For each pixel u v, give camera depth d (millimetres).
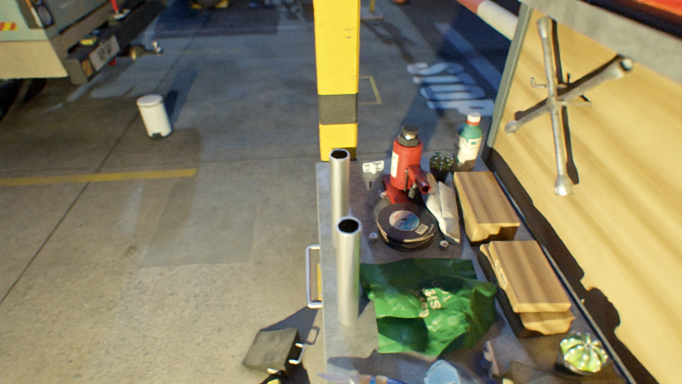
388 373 656
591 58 696
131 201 2265
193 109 3198
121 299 1721
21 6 2035
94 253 1942
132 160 2608
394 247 878
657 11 459
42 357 1509
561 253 815
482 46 4365
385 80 3619
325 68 1084
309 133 2861
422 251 875
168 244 1987
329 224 948
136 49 3041
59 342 1559
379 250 879
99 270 1854
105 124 3015
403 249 869
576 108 743
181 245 1981
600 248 698
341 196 784
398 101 3266
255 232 2052
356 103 1163
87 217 2157
